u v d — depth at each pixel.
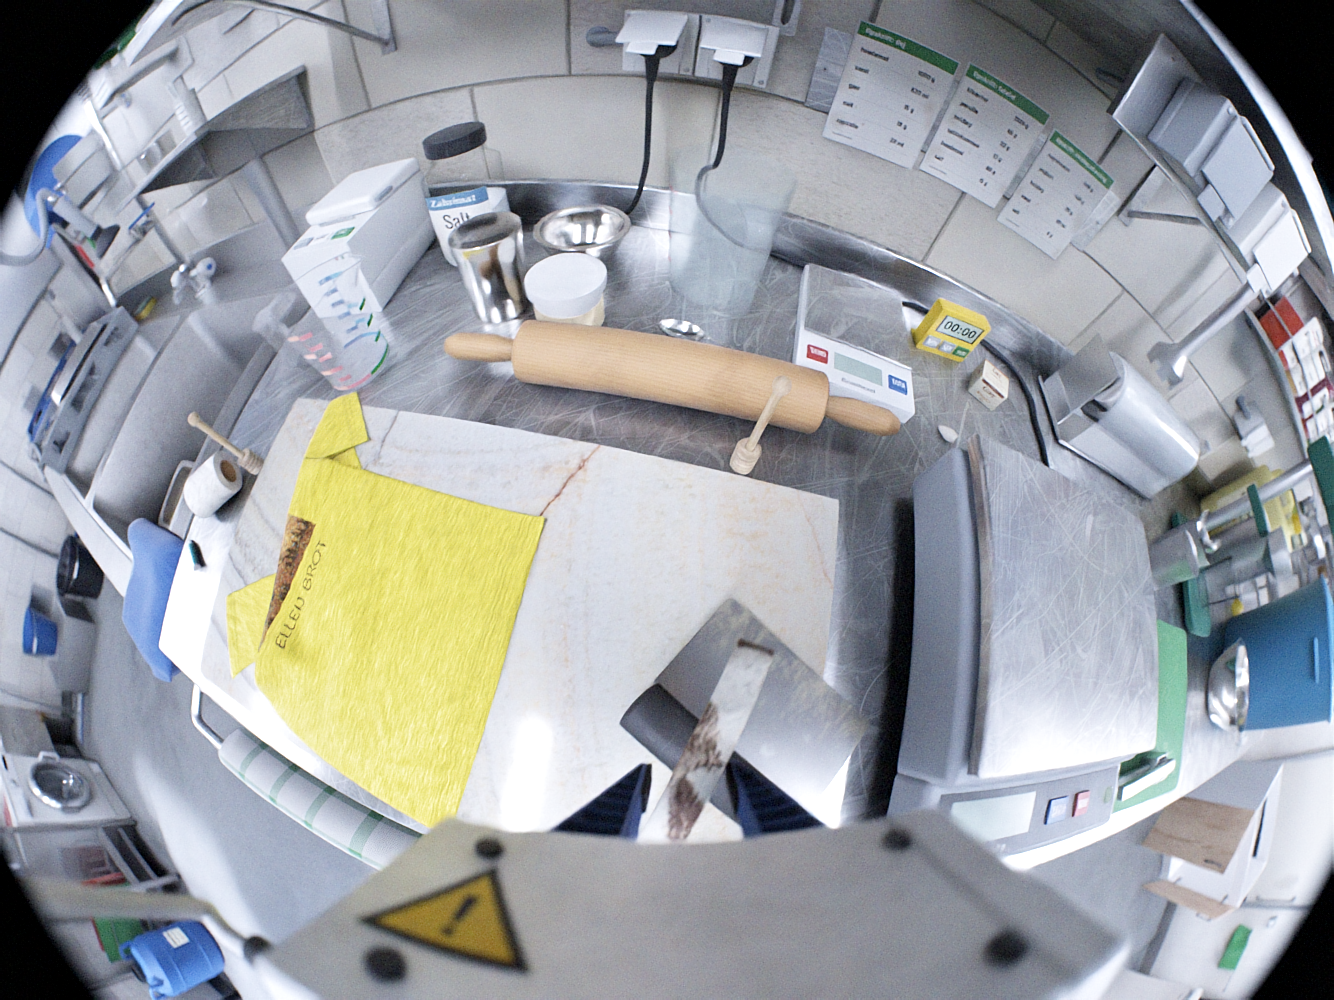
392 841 0.229
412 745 0.240
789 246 0.434
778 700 0.273
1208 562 0.274
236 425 0.313
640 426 0.343
